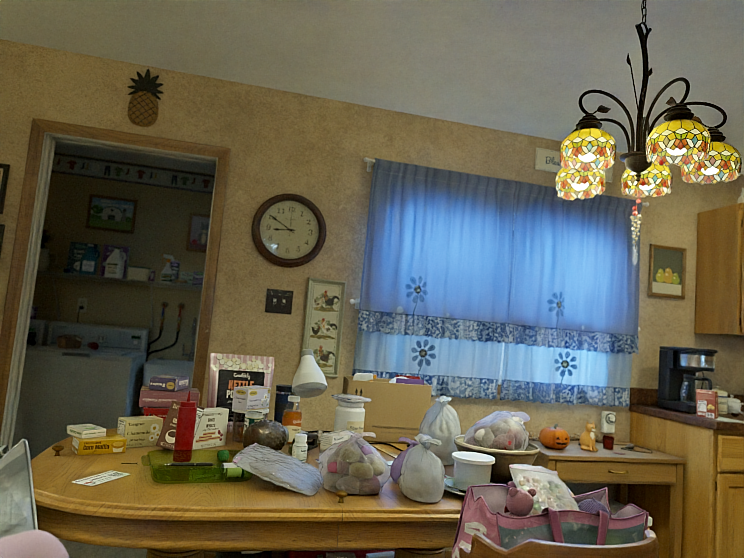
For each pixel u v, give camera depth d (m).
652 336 3.467
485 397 3.094
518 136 3.346
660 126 1.704
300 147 3.019
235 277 2.884
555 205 3.267
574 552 1.079
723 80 2.956
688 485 2.917
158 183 4.736
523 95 3.056
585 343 3.252
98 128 2.762
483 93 3.042
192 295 4.734
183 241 4.750
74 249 4.436
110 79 2.809
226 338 2.850
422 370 3.022
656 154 1.811
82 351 3.780
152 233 4.695
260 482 1.562
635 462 2.831
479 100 3.091
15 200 2.663
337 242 3.028
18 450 1.149
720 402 3.240
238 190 2.921
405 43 2.729
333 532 1.406
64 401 3.705
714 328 3.398
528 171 3.345
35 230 2.693
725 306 3.339
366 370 2.949
